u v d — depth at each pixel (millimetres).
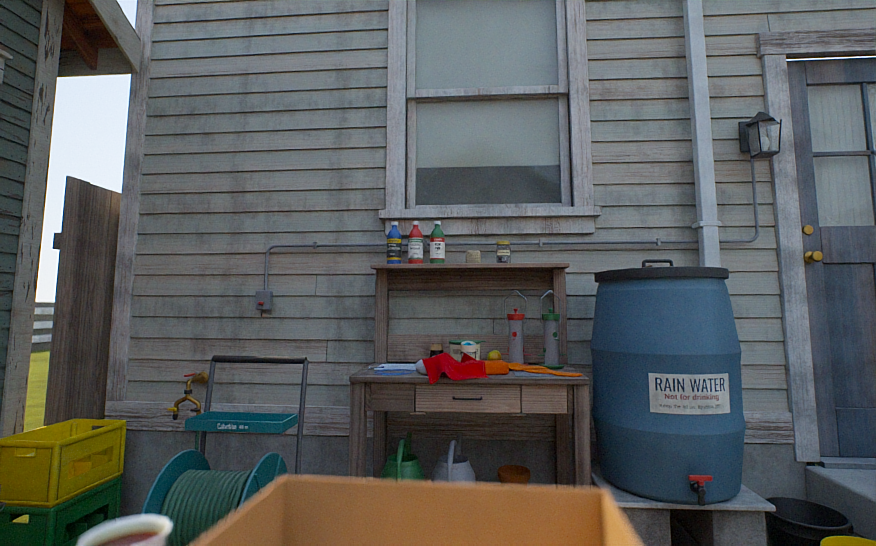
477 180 3027
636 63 2520
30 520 1965
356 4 2689
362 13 2686
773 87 2416
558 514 490
